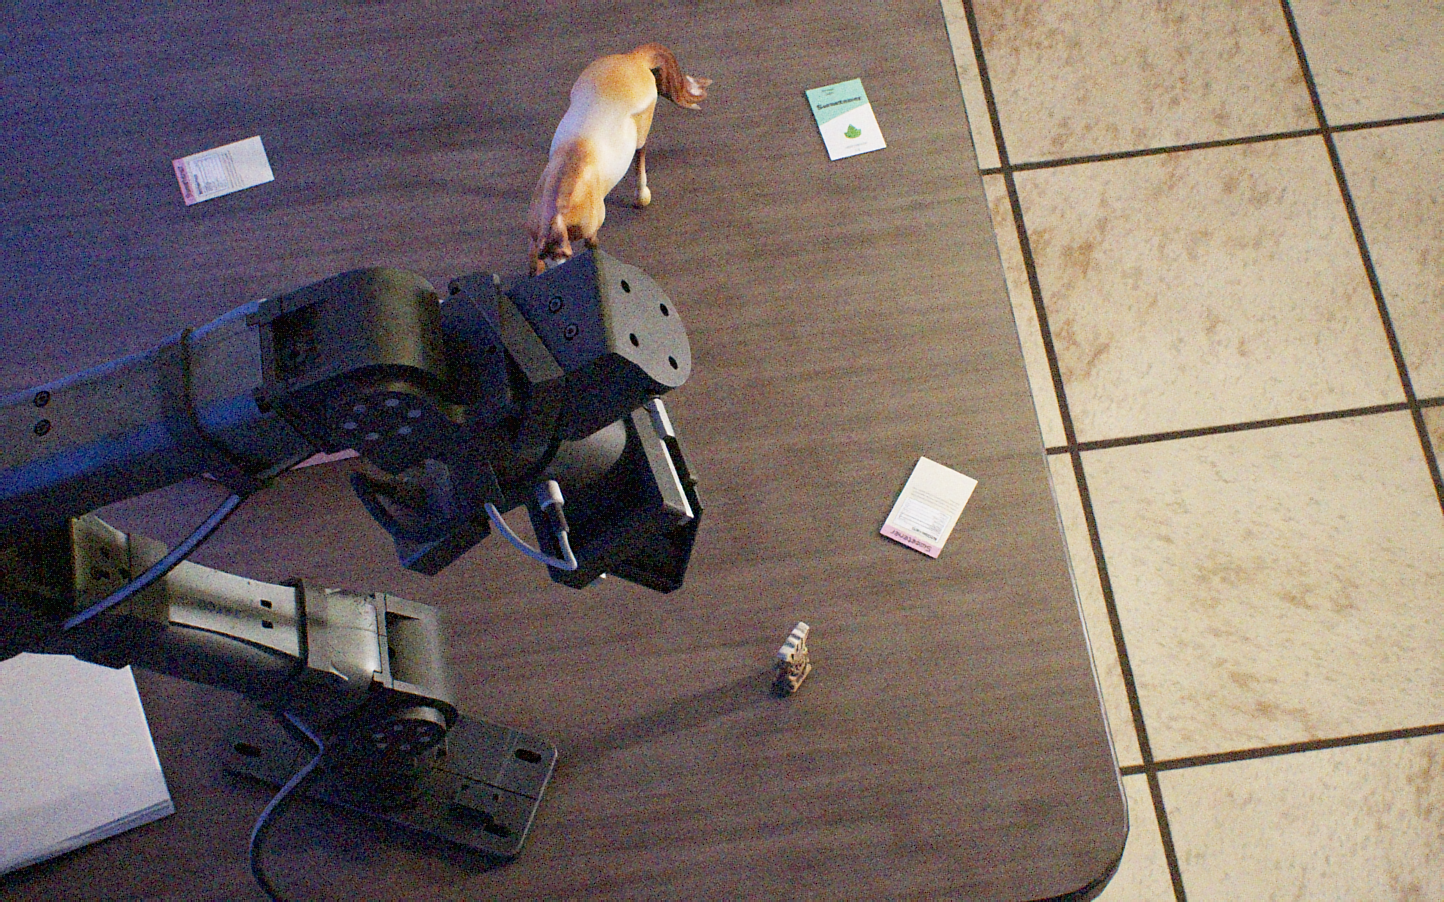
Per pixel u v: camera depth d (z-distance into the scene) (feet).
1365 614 7.714
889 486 5.160
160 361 3.638
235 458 3.667
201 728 4.916
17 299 5.423
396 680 4.407
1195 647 7.669
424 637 4.504
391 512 4.033
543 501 3.845
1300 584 7.769
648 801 4.826
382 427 3.586
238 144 5.613
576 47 5.742
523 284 3.713
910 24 5.759
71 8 5.823
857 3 5.792
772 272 5.426
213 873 4.767
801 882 4.740
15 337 5.375
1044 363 8.183
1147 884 7.296
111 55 5.752
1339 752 7.490
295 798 4.553
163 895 4.747
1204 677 7.618
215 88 5.700
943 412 5.245
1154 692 7.597
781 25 5.764
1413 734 7.521
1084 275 8.350
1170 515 7.897
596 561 3.976
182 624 4.144
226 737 4.869
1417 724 7.530
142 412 3.620
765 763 4.861
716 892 4.732
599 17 5.784
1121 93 8.722
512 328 3.648
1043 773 4.841
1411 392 8.111
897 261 5.435
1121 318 8.263
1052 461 8.001
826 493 5.154
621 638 4.998
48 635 3.862
